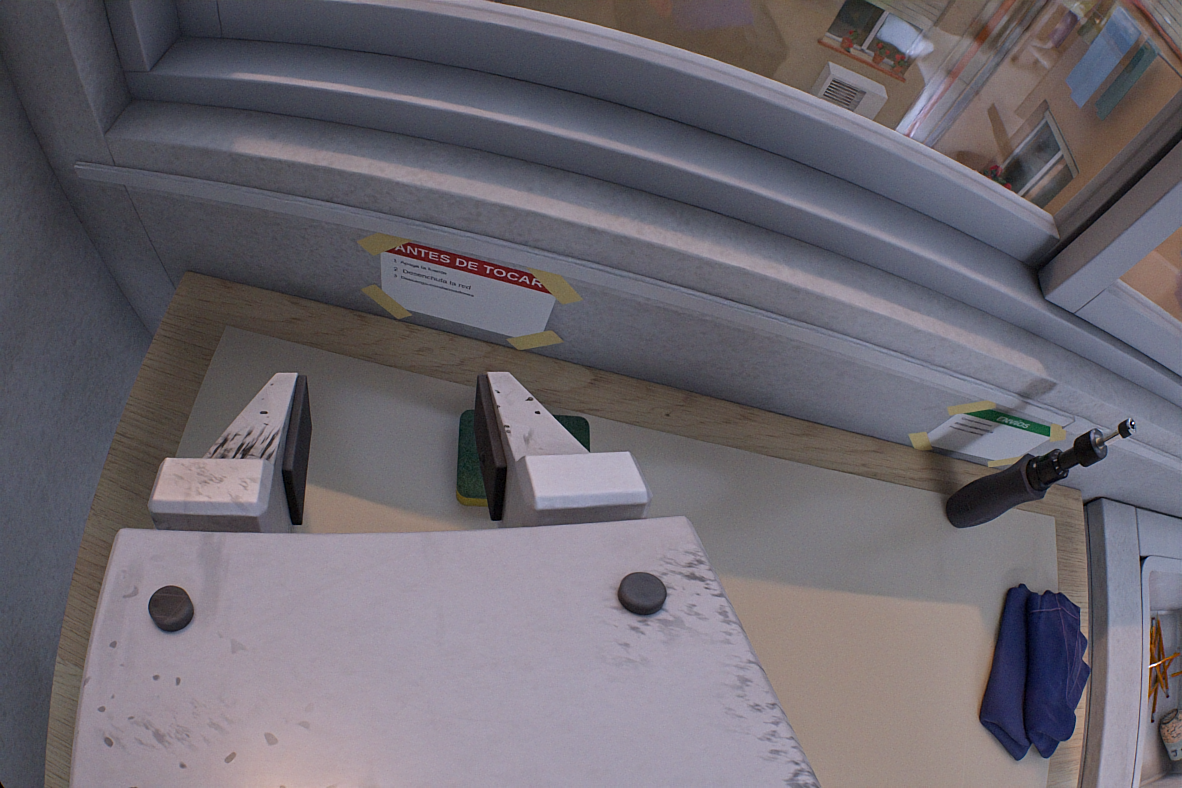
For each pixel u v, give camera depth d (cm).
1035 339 45.7
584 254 41.0
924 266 42.0
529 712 6.2
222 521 7.9
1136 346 45.0
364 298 49.2
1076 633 51.2
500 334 51.5
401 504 45.3
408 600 7.1
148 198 39.4
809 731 44.7
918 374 46.2
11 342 36.0
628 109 39.7
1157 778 70.2
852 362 47.4
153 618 5.7
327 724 5.5
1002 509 49.9
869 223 40.8
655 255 40.1
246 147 35.2
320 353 48.5
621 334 48.9
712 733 6.4
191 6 32.1
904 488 56.4
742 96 37.4
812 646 47.9
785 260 41.2
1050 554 57.8
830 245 42.1
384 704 5.9
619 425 52.2
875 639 49.3
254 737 5.1
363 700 5.9
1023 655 50.1
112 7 26.8
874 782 43.6
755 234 41.6
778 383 52.0
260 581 6.8
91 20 25.9
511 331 50.6
